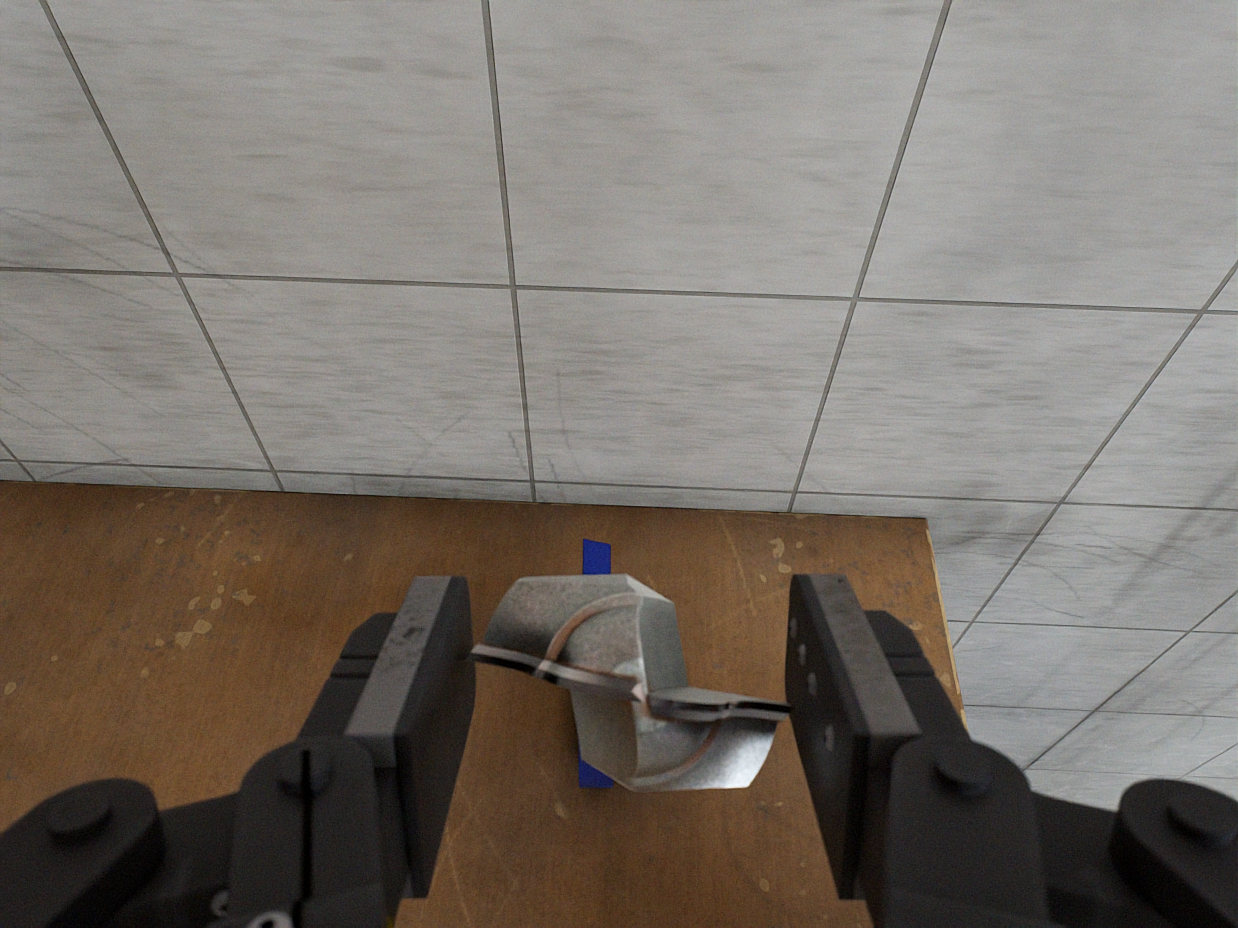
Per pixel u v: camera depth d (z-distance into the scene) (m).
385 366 0.450
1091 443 0.473
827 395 0.452
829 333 0.418
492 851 0.426
